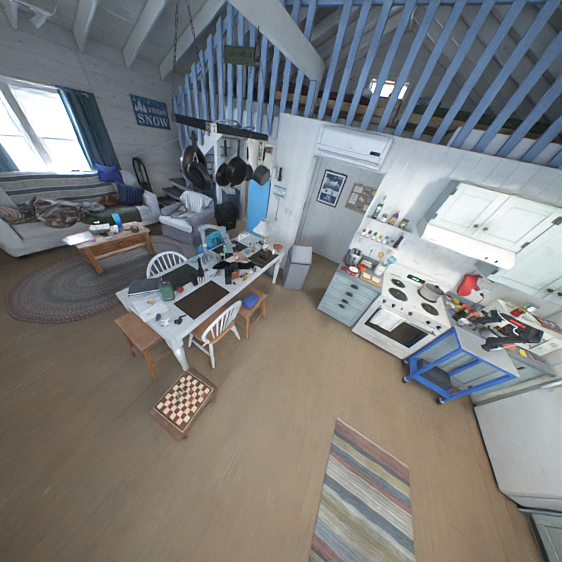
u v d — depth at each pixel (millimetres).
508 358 1623
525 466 1489
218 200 4118
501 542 1361
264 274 3327
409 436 1779
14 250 2420
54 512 1108
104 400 1551
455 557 1267
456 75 3869
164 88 3735
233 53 2480
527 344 1764
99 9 2407
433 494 1492
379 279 2269
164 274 1862
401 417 1898
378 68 4413
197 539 1130
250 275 2119
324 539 1217
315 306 2935
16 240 2396
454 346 2003
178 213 3514
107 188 3359
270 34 1404
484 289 2051
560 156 1592
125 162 3737
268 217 3134
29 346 1751
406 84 4368
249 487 1333
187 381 1467
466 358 1992
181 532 1138
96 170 3315
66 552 1021
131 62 3085
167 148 4283
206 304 1669
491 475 1664
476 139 1806
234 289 1891
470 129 1772
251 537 1172
